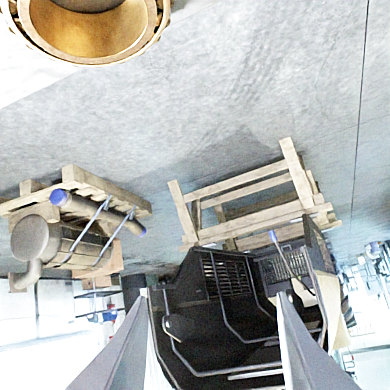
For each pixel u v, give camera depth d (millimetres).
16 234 2635
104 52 283
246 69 1840
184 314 2591
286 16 1548
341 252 13288
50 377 5620
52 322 5977
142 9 266
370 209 6240
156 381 8426
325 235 5663
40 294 5923
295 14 1547
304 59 1858
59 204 2422
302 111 2385
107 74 1668
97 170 2610
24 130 1957
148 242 5203
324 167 3579
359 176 4138
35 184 2560
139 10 272
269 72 1904
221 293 3179
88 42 284
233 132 2473
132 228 3323
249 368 2059
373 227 8524
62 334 6103
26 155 2211
